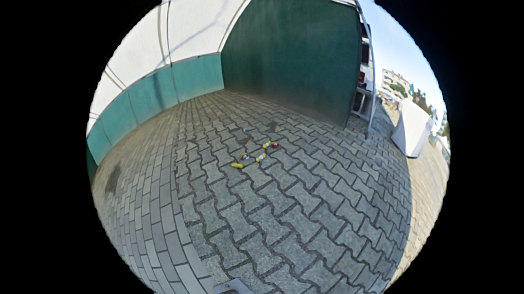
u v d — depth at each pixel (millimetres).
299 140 1119
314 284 227
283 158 925
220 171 818
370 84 1302
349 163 855
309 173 799
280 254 396
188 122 1583
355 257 286
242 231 493
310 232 477
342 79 1042
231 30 1930
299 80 1545
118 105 1000
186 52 2010
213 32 1750
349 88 1025
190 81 2977
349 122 1543
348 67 883
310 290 199
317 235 458
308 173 799
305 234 472
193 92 3293
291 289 224
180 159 906
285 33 1148
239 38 1913
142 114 2119
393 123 2006
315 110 1615
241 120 1487
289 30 1076
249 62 2171
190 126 1448
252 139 1138
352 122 1555
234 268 323
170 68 2125
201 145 1074
